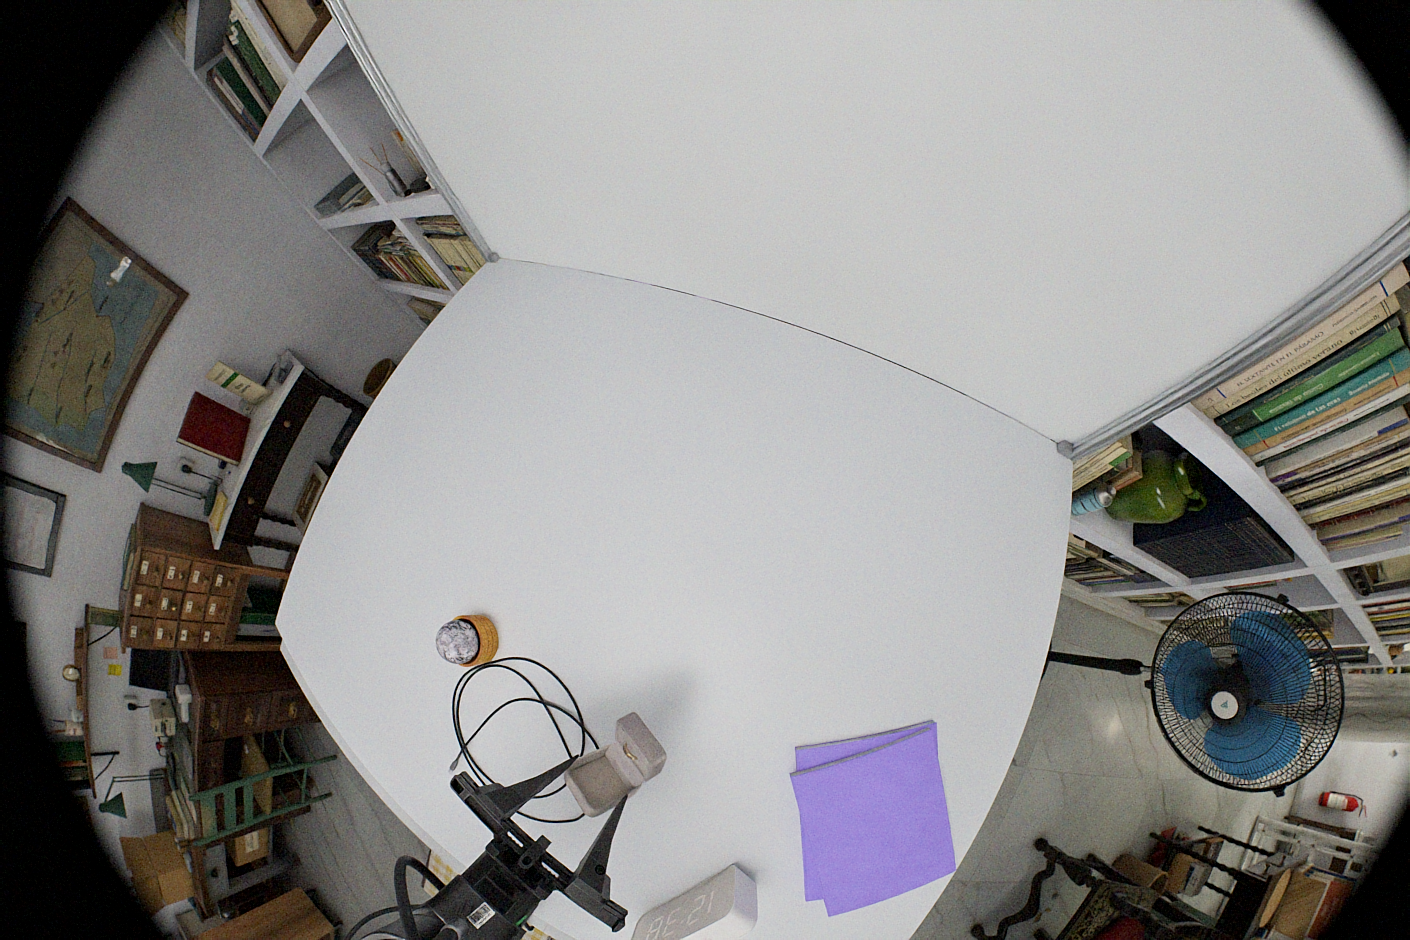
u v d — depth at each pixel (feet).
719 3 0.460
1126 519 2.067
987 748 0.973
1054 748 3.043
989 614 1.165
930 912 2.290
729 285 1.570
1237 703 0.670
